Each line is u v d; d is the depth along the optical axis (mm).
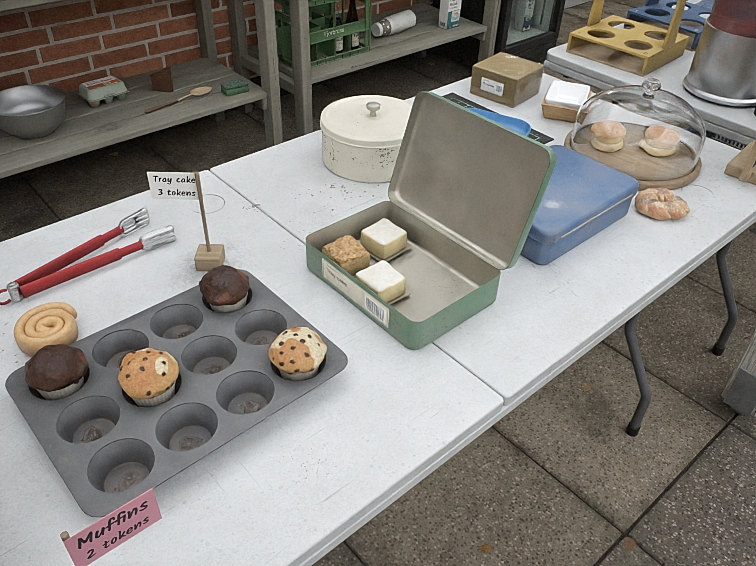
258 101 2654
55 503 725
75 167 2716
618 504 1586
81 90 2451
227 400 834
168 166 2744
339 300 999
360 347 923
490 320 974
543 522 1543
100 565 673
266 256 1077
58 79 2573
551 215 1070
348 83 3451
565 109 1463
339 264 1011
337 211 1185
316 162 1318
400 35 3162
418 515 1548
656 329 2067
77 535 526
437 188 1064
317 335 857
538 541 1506
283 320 921
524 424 1763
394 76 3540
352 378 878
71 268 1000
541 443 1717
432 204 1076
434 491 1598
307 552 696
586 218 1078
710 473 1662
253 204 1200
